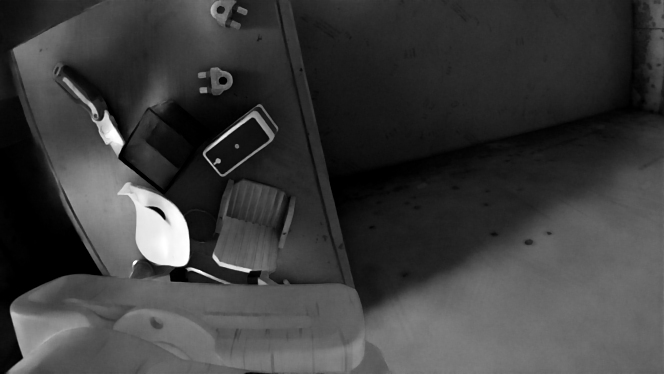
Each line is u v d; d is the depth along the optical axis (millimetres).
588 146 1046
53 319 88
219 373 71
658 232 521
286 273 493
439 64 1131
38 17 738
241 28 348
